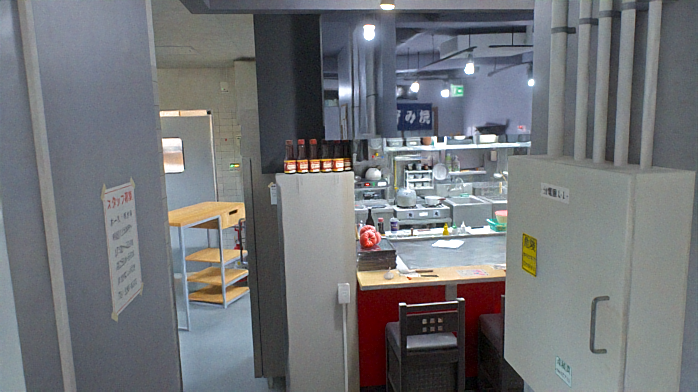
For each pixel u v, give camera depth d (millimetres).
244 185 3053
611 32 1188
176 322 1662
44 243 816
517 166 1413
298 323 3016
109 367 1069
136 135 1326
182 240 4154
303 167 2886
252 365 3640
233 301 4967
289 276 2967
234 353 3839
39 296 793
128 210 1231
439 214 5357
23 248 753
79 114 974
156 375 1411
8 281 710
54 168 862
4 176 712
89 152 1014
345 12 2868
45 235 821
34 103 790
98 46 1087
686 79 970
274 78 2908
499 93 2921
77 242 940
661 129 1042
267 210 3090
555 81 1340
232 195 5689
